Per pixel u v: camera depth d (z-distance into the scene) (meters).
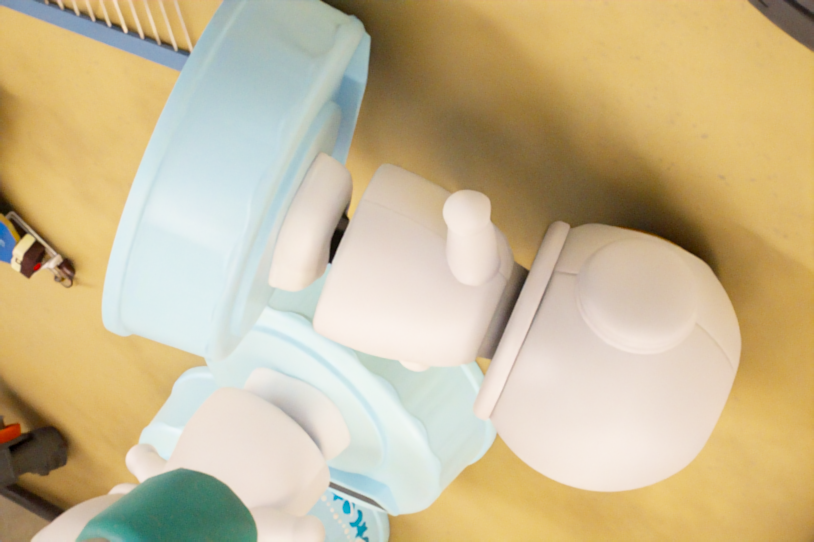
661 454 0.341
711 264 0.361
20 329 0.596
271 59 0.335
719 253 0.357
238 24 0.337
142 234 0.333
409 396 0.430
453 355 0.351
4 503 0.713
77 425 0.625
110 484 0.645
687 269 0.338
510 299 0.350
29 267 0.535
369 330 0.348
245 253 0.333
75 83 0.462
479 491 0.484
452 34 0.359
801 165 0.326
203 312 0.341
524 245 0.394
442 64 0.368
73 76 0.460
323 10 0.352
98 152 0.480
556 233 0.348
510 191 0.384
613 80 0.340
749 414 0.388
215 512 0.275
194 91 0.330
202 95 0.330
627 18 0.327
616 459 0.340
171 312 0.343
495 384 0.343
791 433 0.383
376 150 0.403
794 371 0.368
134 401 0.580
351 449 0.452
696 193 0.348
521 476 0.465
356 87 0.361
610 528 0.456
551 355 0.336
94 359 0.576
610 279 0.333
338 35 0.345
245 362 0.454
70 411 0.620
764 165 0.332
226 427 0.428
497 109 0.367
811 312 0.352
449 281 0.345
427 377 0.432
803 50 0.306
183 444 0.431
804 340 0.359
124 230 0.332
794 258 0.344
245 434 0.427
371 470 0.453
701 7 0.314
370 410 0.434
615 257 0.336
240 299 0.344
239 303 0.345
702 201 0.349
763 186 0.336
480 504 0.488
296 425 0.431
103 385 0.586
